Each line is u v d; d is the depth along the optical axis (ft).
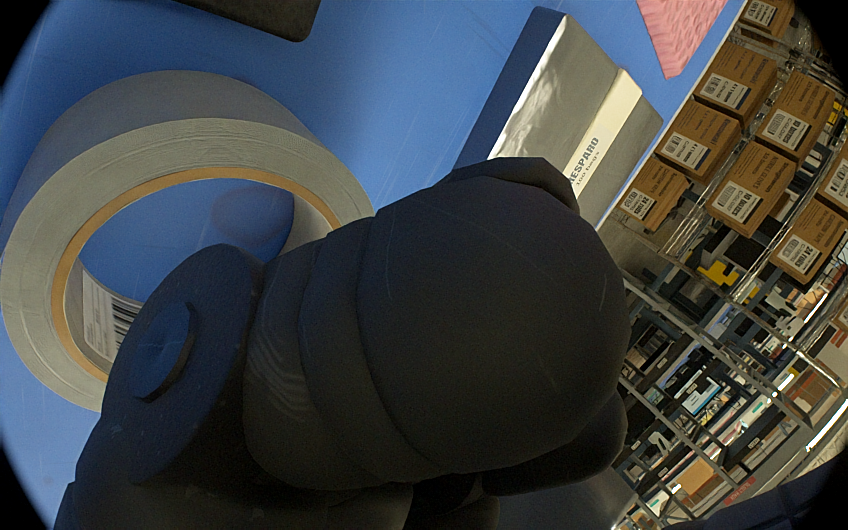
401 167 0.606
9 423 0.450
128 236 0.430
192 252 0.491
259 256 0.554
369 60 0.475
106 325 0.398
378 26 0.454
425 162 0.628
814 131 5.248
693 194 7.644
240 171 0.317
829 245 5.080
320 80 0.456
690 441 6.129
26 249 0.249
